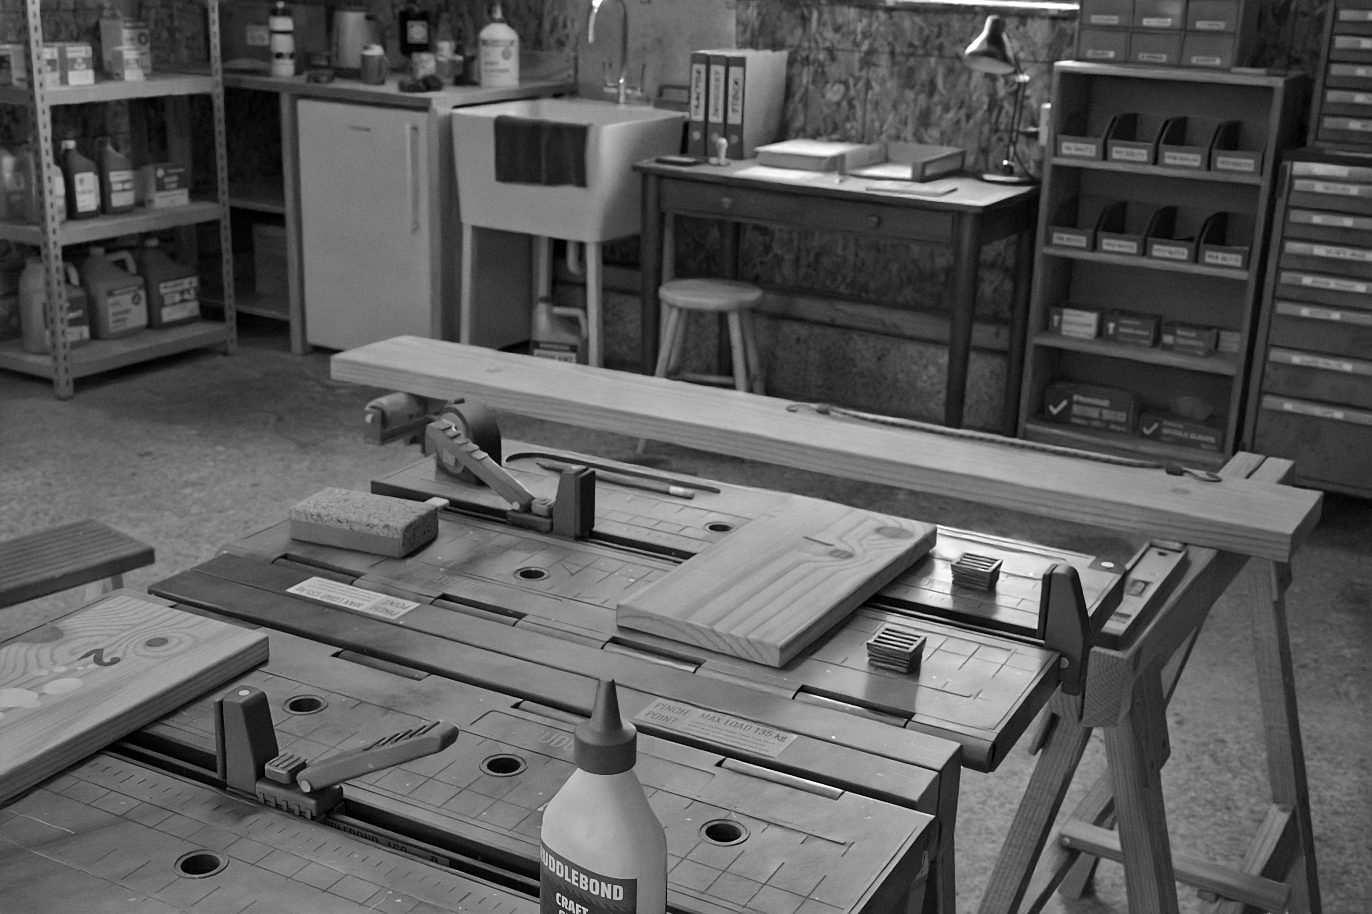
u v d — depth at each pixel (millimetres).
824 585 1282
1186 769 2959
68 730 1020
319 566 1353
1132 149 4260
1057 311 4532
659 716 1104
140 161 5523
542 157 4804
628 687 1148
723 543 1363
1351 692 3286
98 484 4234
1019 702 1142
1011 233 4529
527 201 4901
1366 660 3436
